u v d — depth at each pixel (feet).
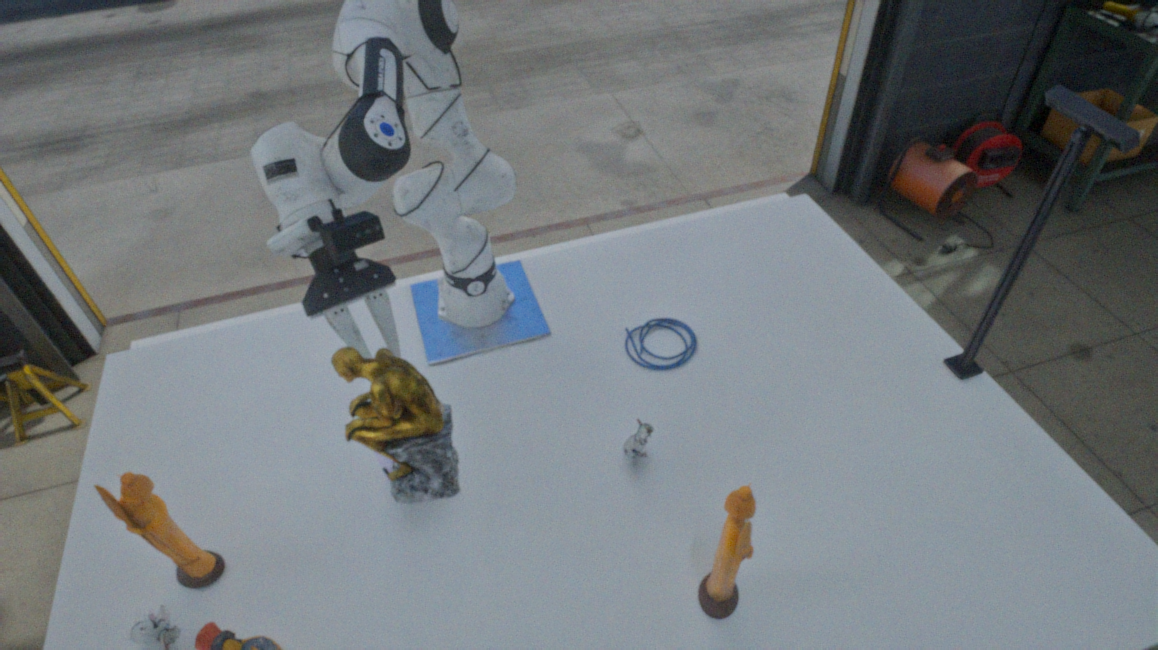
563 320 5.412
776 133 12.497
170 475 4.468
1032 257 9.832
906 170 10.059
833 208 10.800
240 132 13.085
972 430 4.558
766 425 4.636
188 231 10.826
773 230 6.168
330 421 4.756
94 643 3.698
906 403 4.735
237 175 11.972
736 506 3.174
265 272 10.041
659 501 4.246
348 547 4.077
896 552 3.962
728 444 4.534
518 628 3.713
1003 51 10.200
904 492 4.241
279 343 5.312
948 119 10.783
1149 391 8.031
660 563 3.957
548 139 12.547
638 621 3.723
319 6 17.769
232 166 12.193
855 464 4.396
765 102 13.354
